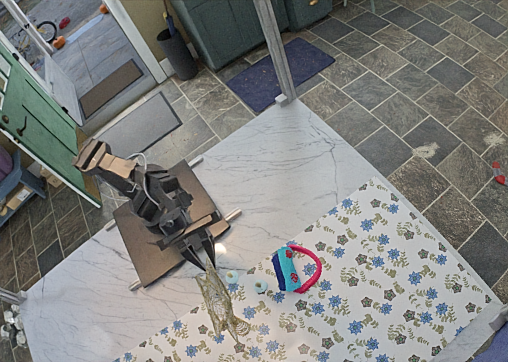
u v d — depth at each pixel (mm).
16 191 2526
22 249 2517
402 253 987
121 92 3127
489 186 1799
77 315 1158
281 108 1383
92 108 3134
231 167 1302
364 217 1075
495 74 2165
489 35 2371
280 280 1035
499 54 2246
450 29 2496
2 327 2021
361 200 1105
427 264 949
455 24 2515
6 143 2421
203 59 2907
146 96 2975
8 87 1761
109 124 2935
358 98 2354
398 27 2635
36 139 1915
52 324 1164
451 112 2109
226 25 2484
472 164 1898
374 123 2220
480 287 865
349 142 2198
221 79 2807
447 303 876
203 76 2890
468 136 1994
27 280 2340
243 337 986
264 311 1011
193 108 2721
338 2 2996
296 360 915
